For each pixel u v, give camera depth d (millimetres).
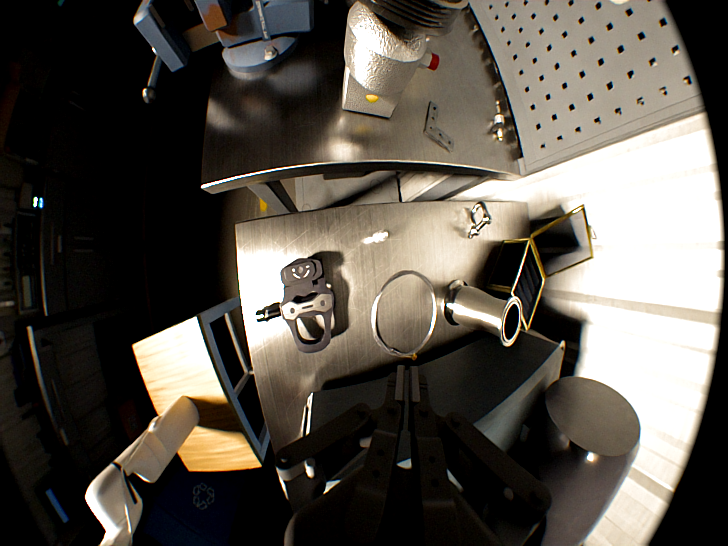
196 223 987
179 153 954
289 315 191
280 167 208
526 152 238
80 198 404
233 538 953
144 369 313
